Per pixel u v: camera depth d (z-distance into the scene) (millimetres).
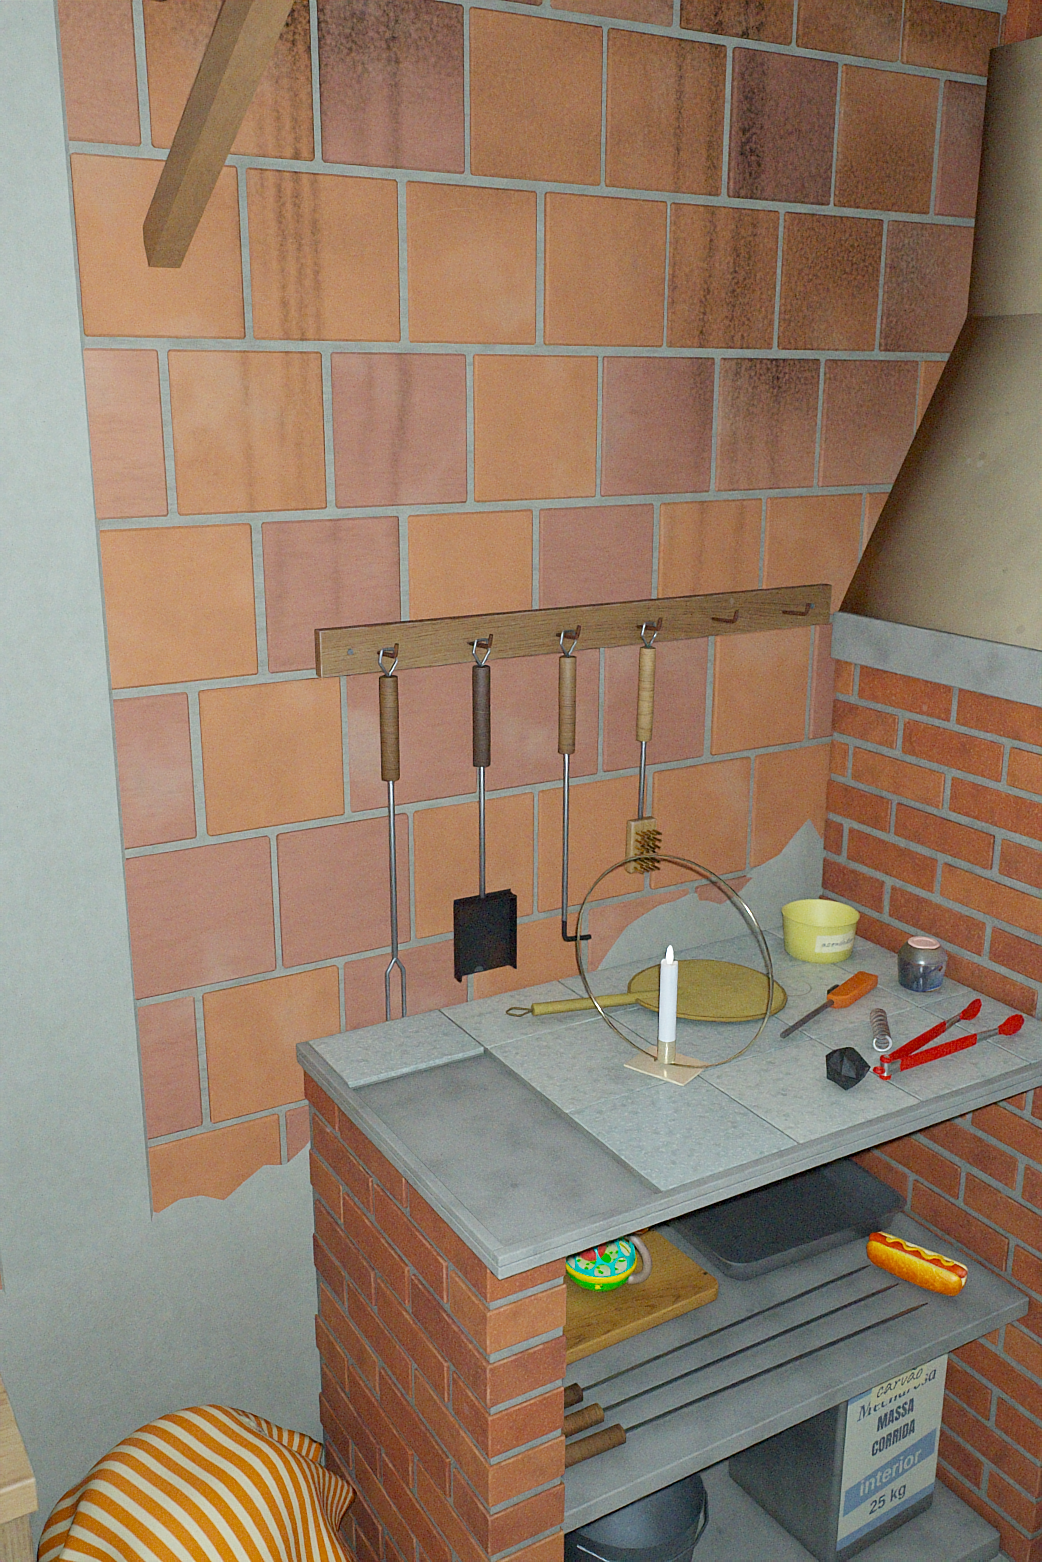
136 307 1555
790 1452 2117
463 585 1854
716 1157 1602
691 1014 1938
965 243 2156
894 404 2161
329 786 1820
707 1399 1833
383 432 1743
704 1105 1718
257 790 1770
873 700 2154
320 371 1682
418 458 1775
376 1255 1745
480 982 2025
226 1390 1959
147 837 1713
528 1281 1499
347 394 1707
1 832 1615
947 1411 2228
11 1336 1771
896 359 2150
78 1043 1725
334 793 1827
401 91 1650
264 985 1841
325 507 1728
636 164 1833
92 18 1466
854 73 1976
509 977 2049
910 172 2069
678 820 2137
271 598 1719
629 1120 1682
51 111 1462
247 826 1775
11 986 1664
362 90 1626
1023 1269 2044
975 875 2022
